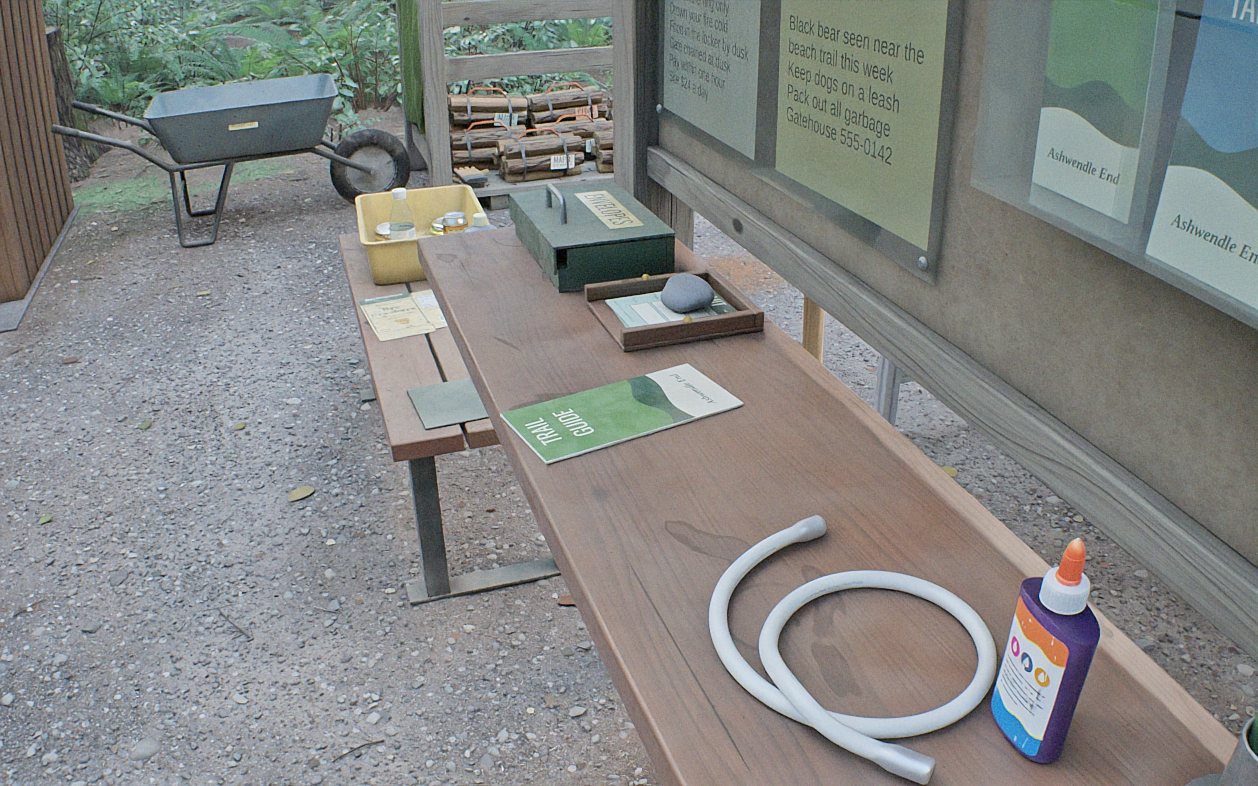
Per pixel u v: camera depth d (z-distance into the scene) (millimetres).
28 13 3982
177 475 2562
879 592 728
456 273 1295
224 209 4638
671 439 925
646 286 1214
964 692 618
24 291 3652
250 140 4067
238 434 2759
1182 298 615
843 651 672
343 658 1964
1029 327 770
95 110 4181
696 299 1137
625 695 661
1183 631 2012
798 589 714
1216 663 1914
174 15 9277
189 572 2195
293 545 2304
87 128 5586
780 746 596
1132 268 654
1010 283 784
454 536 2346
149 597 2110
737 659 649
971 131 799
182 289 3742
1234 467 590
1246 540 586
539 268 1310
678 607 715
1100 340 696
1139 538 658
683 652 673
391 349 2182
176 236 4302
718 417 962
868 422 953
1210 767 558
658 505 831
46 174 4167
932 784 565
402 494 2504
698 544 783
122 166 5439
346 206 4637
